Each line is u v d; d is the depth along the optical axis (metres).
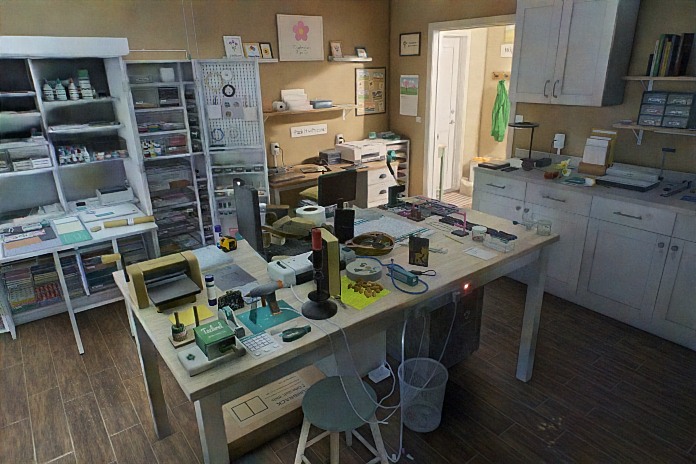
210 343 1.305
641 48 3.178
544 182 3.300
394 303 1.680
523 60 3.562
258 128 3.670
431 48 4.638
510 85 3.690
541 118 3.880
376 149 4.832
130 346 3.016
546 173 3.384
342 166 4.654
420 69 4.831
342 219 2.185
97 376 2.728
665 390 2.519
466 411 2.397
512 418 2.344
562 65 3.323
